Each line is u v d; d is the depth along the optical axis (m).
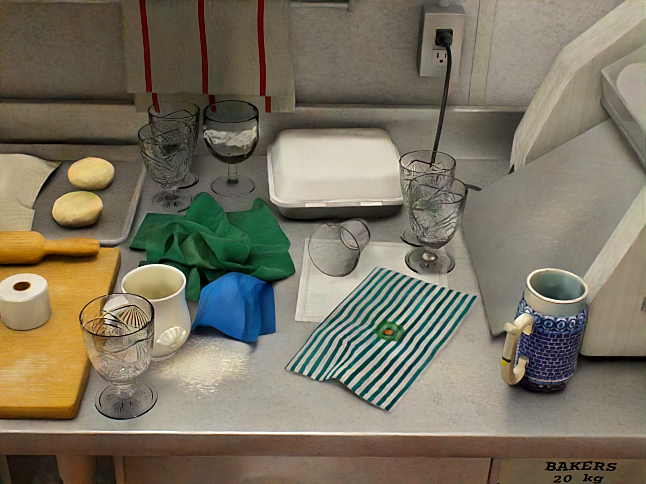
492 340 1.325
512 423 1.184
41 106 1.723
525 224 1.467
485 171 1.753
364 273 1.457
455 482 1.219
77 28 1.675
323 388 1.232
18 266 1.410
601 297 1.223
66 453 1.172
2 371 1.209
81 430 1.156
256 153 1.780
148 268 1.265
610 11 1.673
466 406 1.209
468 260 1.497
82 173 1.630
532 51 1.710
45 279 1.384
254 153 1.780
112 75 1.722
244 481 1.213
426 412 1.198
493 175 1.740
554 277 1.218
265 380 1.242
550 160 1.558
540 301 1.163
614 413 1.204
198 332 1.325
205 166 1.744
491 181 1.720
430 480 1.217
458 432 1.168
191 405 1.198
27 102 1.723
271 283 1.431
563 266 1.340
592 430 1.177
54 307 1.326
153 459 1.190
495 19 1.677
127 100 1.749
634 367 1.283
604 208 1.382
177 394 1.215
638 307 1.233
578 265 1.323
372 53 1.707
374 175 1.560
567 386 1.246
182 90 1.673
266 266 1.465
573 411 1.206
